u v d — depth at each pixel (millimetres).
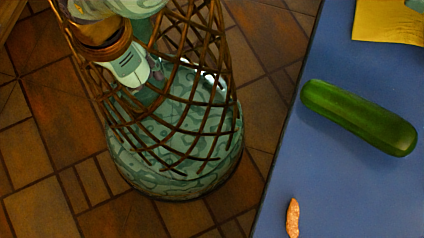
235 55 1760
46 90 1736
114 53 580
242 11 1823
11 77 1758
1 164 1645
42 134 1678
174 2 1230
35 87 1741
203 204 1578
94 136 1670
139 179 1456
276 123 1666
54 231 1562
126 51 622
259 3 1833
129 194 1597
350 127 641
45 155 1652
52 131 1681
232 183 1599
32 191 1610
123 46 582
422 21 724
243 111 1685
